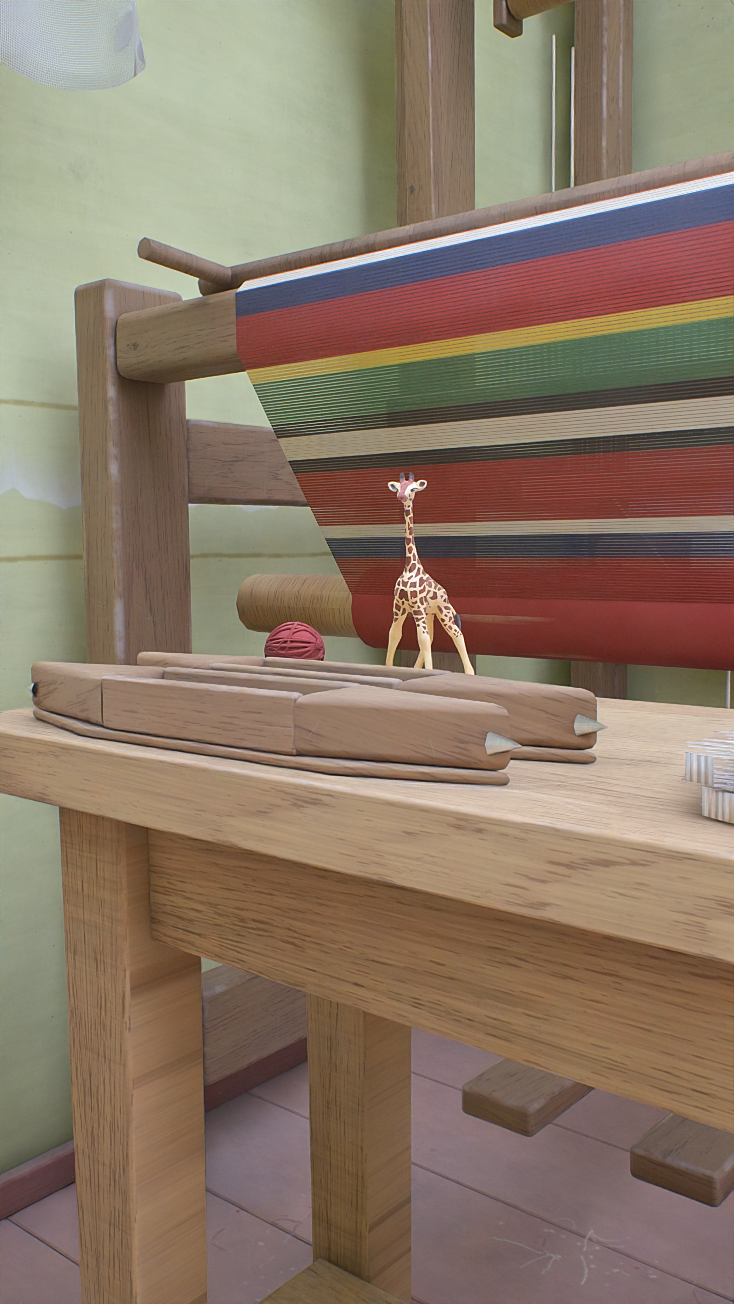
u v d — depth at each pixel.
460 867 0.368
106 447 0.957
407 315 0.743
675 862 0.320
